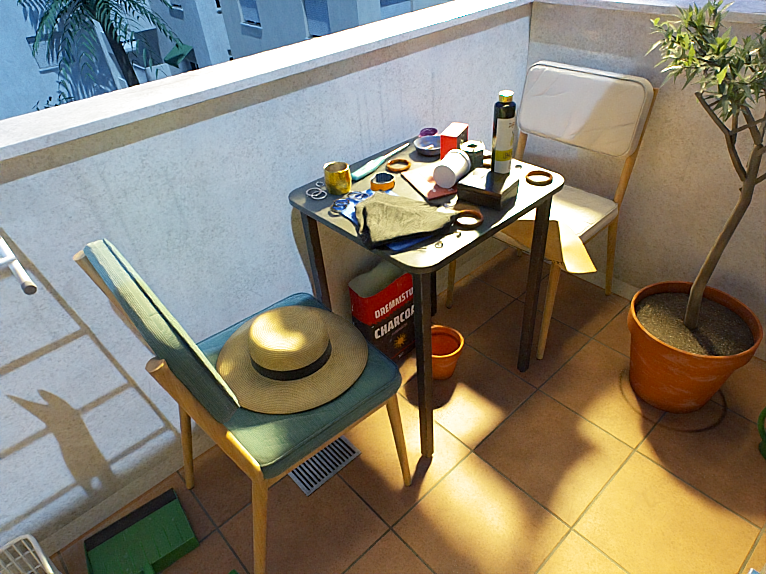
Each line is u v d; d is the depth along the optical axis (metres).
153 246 1.235
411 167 1.478
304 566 1.340
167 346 0.798
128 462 1.447
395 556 1.345
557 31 1.784
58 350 1.185
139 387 1.370
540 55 1.869
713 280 1.783
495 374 1.807
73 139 1.015
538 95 1.804
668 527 1.363
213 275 1.381
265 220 1.421
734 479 1.457
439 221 1.191
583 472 1.498
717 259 1.399
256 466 1.032
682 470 1.486
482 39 1.710
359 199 1.338
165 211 1.219
